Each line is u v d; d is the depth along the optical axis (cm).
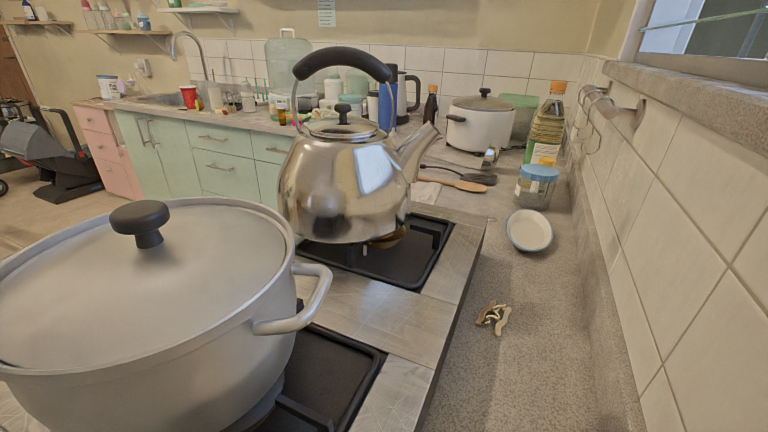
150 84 247.2
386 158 41.9
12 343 15.9
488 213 75.5
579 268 57.9
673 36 66.4
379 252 47.4
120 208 20.3
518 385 37.6
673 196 33.4
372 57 39.1
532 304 49.5
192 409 18.3
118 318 16.9
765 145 19.0
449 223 54.1
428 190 85.0
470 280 49.6
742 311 20.5
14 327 16.6
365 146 40.2
